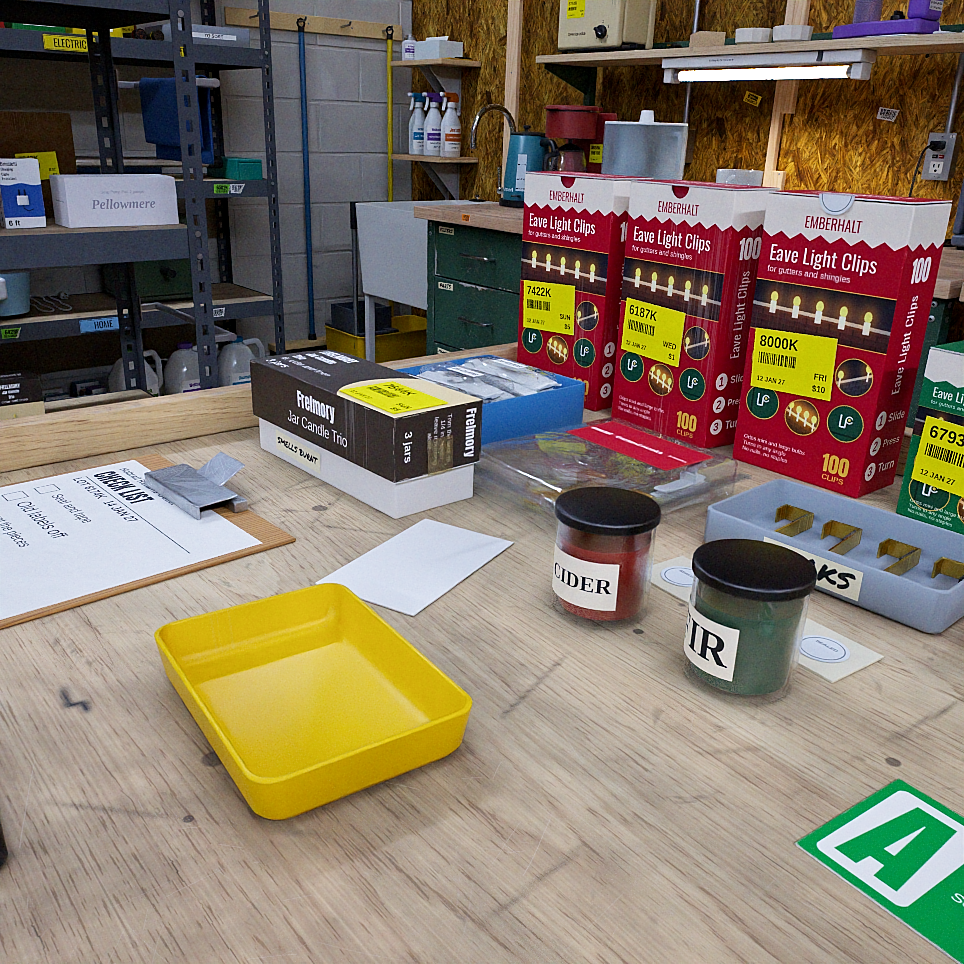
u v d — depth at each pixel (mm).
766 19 2705
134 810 396
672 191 838
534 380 918
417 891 359
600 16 2781
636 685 496
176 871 365
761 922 349
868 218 705
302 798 387
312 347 4060
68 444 788
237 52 3073
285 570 612
